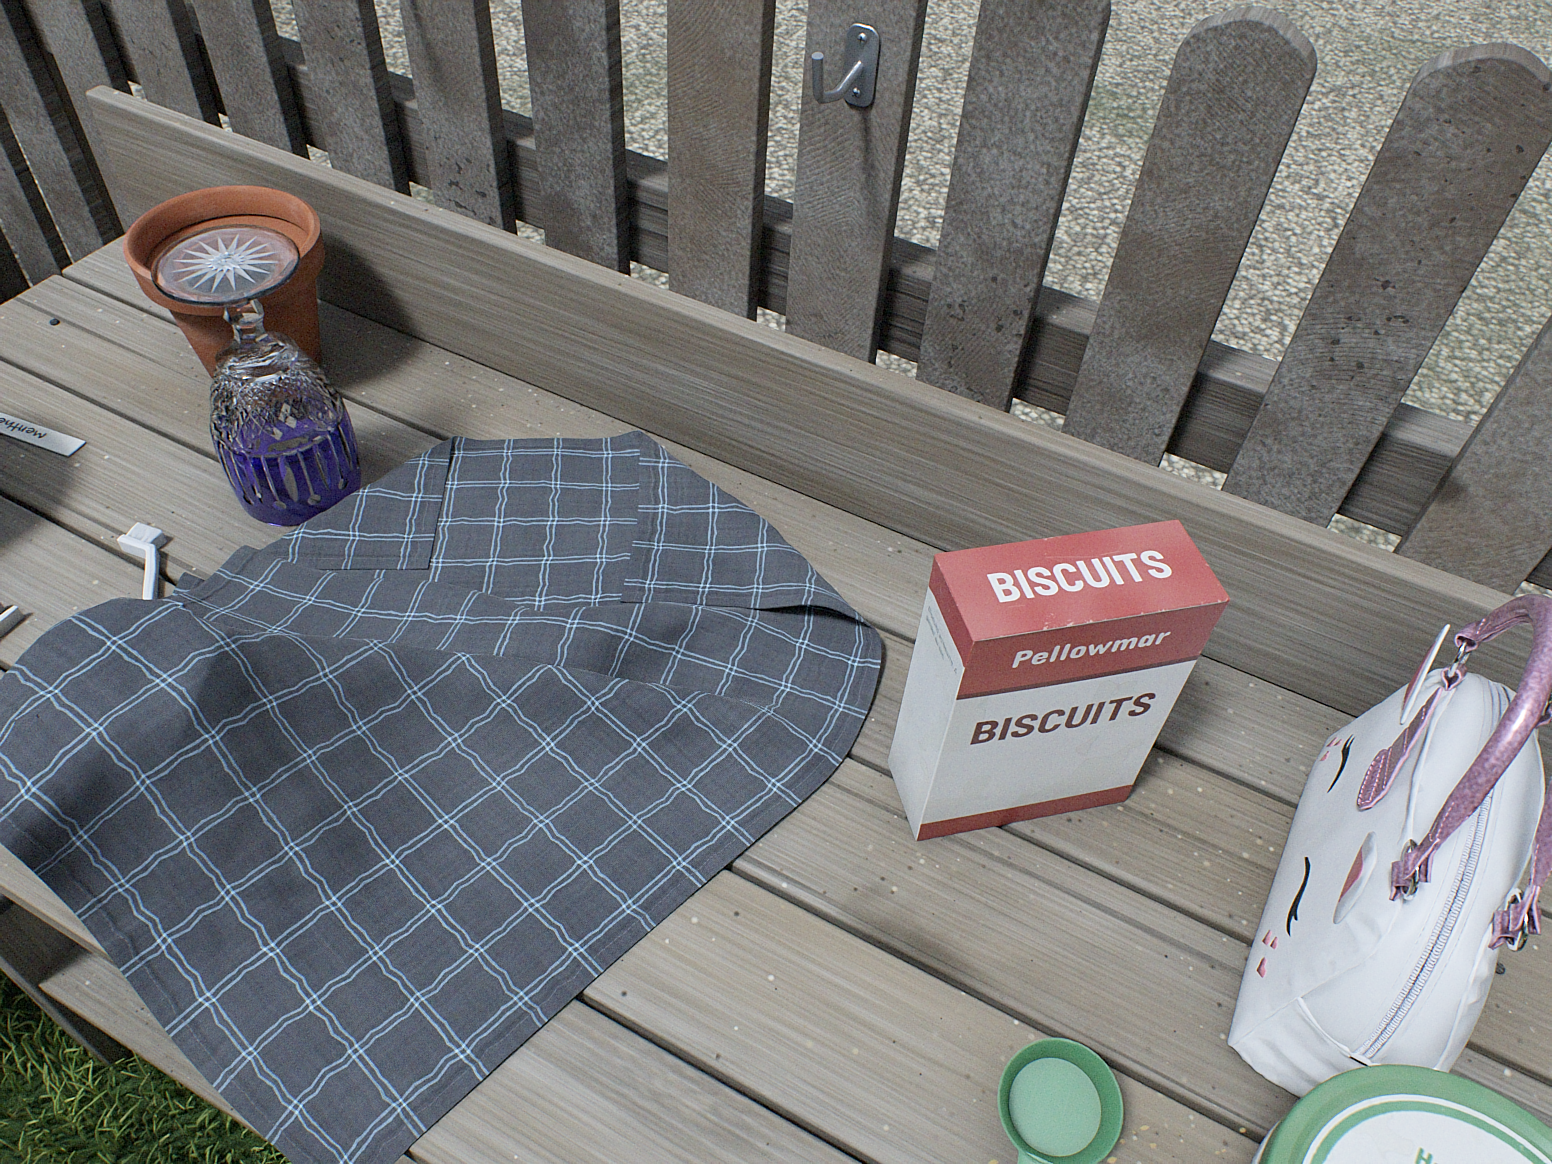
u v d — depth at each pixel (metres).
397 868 0.626
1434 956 0.500
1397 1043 0.512
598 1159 0.541
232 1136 1.290
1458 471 0.717
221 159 0.910
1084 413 0.819
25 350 0.906
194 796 0.568
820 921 0.625
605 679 0.673
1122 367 0.781
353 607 0.733
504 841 0.644
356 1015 0.577
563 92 0.853
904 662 0.747
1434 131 0.604
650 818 0.657
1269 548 0.683
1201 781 0.698
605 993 0.592
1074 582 0.554
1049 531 0.755
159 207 0.838
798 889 0.637
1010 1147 0.553
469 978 0.592
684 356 0.809
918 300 0.849
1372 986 0.511
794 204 0.821
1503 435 0.689
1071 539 0.573
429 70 0.900
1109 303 0.755
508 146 0.940
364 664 0.640
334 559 0.772
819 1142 0.551
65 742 0.540
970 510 0.775
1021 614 0.539
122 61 1.100
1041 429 0.721
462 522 0.799
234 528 0.793
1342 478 0.757
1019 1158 0.525
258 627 0.705
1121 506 0.714
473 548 0.787
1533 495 0.704
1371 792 0.571
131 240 0.810
